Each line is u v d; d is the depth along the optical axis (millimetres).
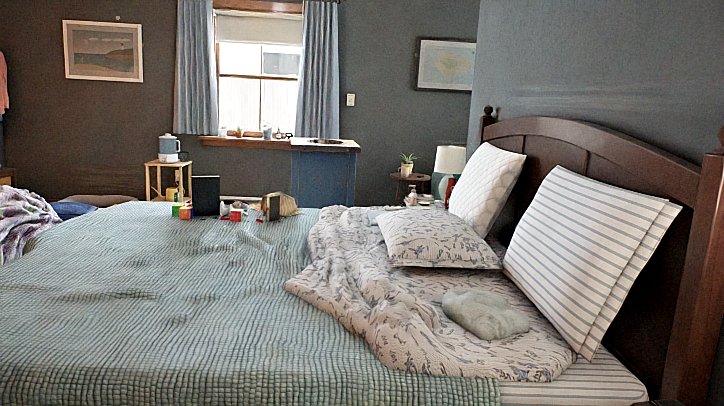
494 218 2364
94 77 5222
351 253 2088
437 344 1346
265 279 1883
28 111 5286
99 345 1349
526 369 1302
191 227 2526
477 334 1448
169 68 5252
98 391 1210
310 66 5111
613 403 1286
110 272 1869
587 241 1439
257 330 1480
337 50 5120
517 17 2746
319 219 2748
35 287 1685
